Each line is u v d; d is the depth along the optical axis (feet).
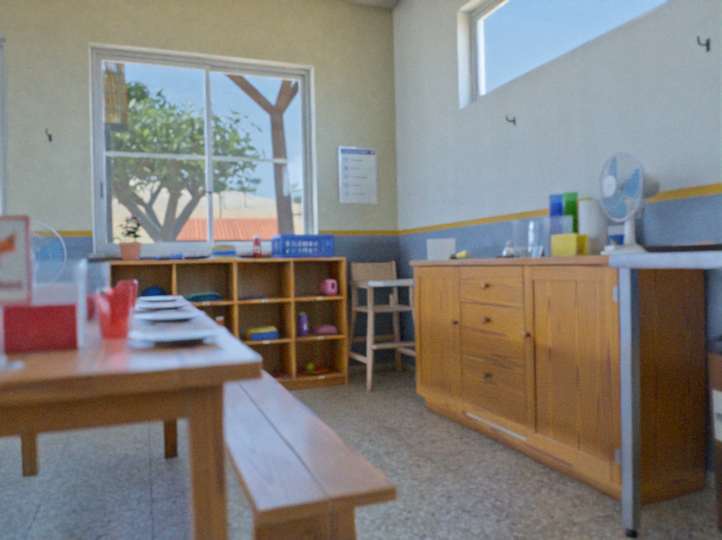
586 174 8.729
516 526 6.092
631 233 6.958
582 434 6.948
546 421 7.576
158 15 12.954
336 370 13.822
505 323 8.348
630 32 7.854
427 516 6.395
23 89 11.949
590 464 6.796
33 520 6.485
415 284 11.078
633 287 5.709
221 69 13.910
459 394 9.627
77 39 12.331
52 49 12.150
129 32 12.726
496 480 7.398
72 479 7.732
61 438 9.637
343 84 14.633
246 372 2.964
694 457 6.796
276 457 4.207
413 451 8.628
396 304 14.428
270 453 4.300
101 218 12.843
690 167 7.051
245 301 12.508
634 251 6.690
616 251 6.812
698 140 6.936
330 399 12.081
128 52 13.022
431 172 13.401
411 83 14.255
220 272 13.406
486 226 11.320
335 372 13.570
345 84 14.654
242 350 3.304
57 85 12.191
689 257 4.952
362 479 3.739
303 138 14.688
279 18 14.005
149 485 7.478
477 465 7.963
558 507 6.529
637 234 7.851
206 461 3.175
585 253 7.205
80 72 12.358
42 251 11.226
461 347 9.529
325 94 14.453
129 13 12.723
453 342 9.823
